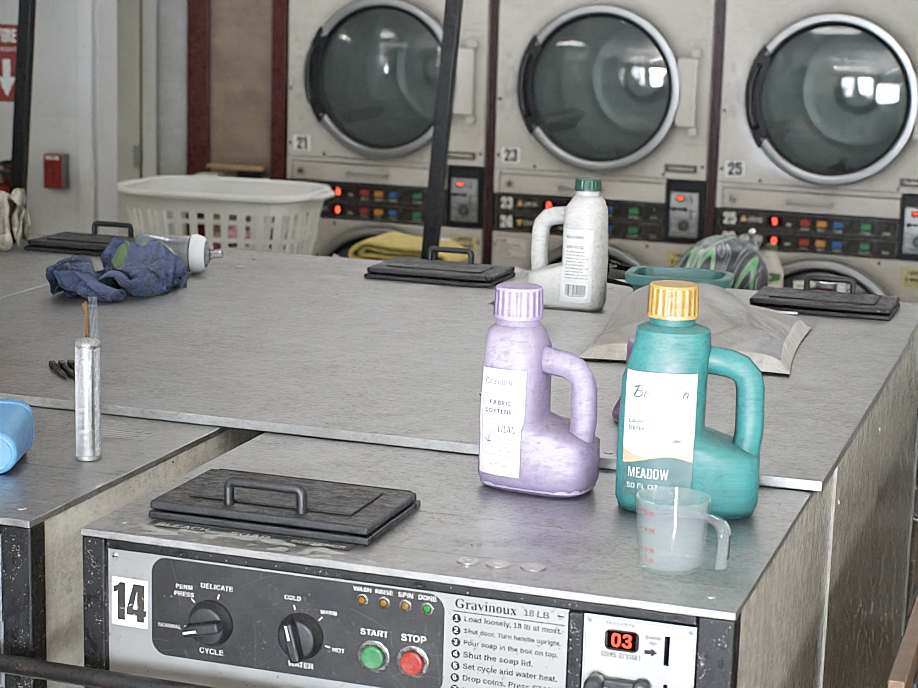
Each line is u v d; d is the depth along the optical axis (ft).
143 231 20.403
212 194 19.392
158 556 6.372
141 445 7.511
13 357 8.843
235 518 6.444
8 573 6.538
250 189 20.825
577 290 10.590
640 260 24.188
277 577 6.246
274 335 9.538
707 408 8.220
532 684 6.029
